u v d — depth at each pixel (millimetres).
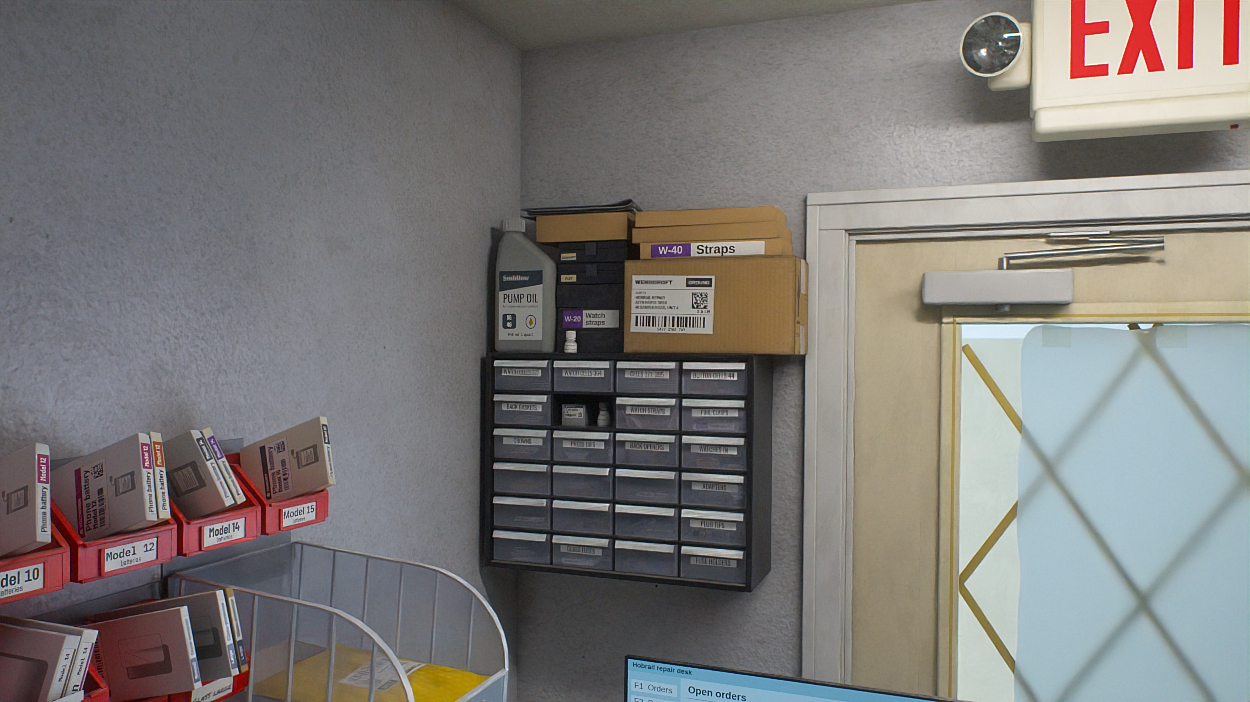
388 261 1433
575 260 1677
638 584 1776
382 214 1417
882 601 1645
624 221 1637
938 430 1609
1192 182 1429
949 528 1592
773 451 1682
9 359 862
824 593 1639
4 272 857
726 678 1382
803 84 1657
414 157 1498
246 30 1143
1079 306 1518
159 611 857
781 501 1677
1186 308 1464
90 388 943
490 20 1688
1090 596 1528
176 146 1043
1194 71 1306
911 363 1624
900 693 1298
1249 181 1403
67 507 855
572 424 1674
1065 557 1541
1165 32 1318
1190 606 1477
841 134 1634
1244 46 1285
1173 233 1480
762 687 1363
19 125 869
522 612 1865
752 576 1528
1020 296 1510
